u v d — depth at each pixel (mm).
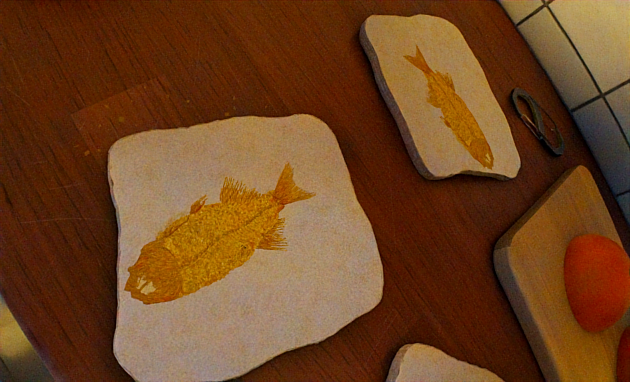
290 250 203
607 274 272
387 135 268
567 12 361
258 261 194
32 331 150
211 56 226
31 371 834
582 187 342
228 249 189
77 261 166
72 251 166
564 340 271
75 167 177
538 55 402
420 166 267
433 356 223
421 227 258
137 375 155
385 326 225
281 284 196
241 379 183
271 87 238
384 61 275
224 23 237
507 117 342
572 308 283
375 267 223
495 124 314
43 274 158
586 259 283
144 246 172
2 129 165
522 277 266
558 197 316
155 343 163
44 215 165
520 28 402
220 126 206
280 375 191
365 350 216
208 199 192
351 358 211
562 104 404
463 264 266
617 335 310
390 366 219
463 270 265
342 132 252
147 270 170
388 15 294
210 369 170
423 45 301
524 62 390
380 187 253
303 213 213
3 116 167
